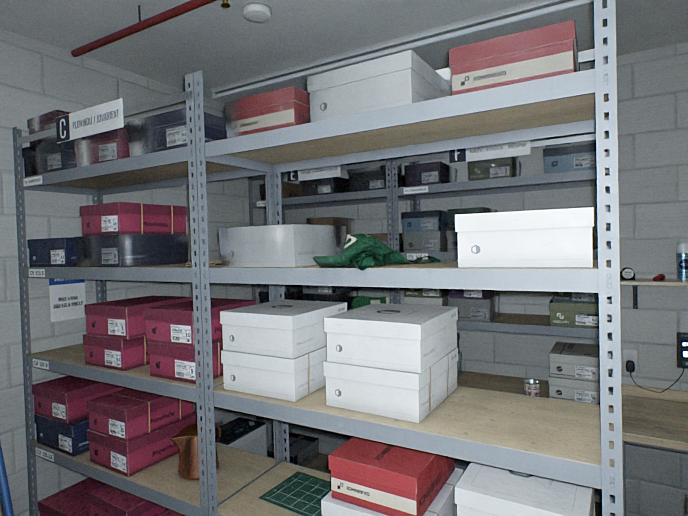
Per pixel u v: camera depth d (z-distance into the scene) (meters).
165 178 2.166
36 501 2.209
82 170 1.874
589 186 2.738
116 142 1.808
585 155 2.401
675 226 2.542
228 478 1.780
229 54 2.479
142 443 1.860
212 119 1.672
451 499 1.393
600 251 0.949
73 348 2.281
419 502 1.245
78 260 1.938
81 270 1.901
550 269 1.001
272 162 1.828
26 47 2.205
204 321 1.543
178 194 2.979
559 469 1.005
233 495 1.659
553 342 2.876
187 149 1.560
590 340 2.772
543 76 1.041
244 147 1.431
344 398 1.340
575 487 1.161
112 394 2.004
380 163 2.981
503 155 2.589
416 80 1.203
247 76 2.807
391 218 2.954
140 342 1.892
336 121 1.261
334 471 1.360
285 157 1.732
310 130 1.305
